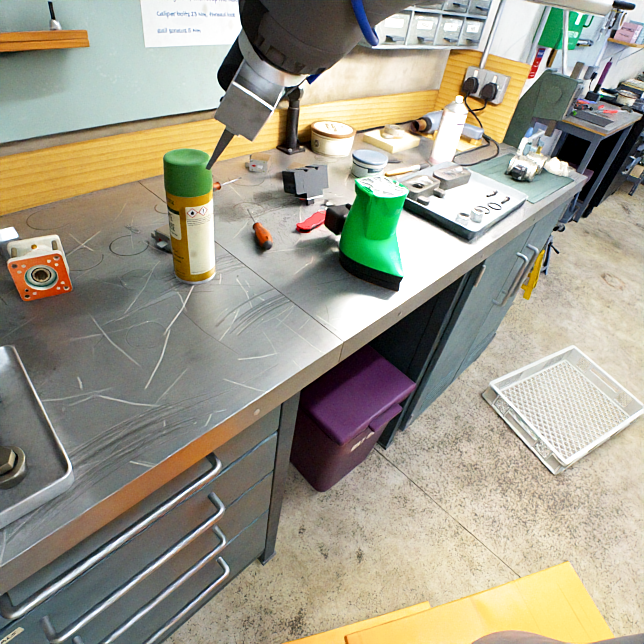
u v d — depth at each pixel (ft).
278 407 2.082
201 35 2.626
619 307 7.794
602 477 4.902
